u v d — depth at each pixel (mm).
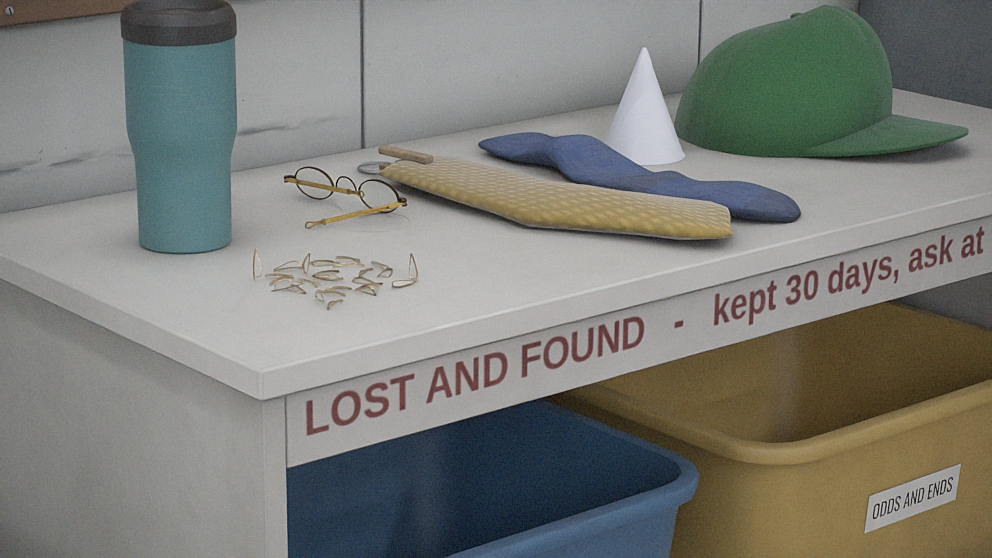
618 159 1852
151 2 1634
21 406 1671
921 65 2270
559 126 2036
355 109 1938
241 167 1875
